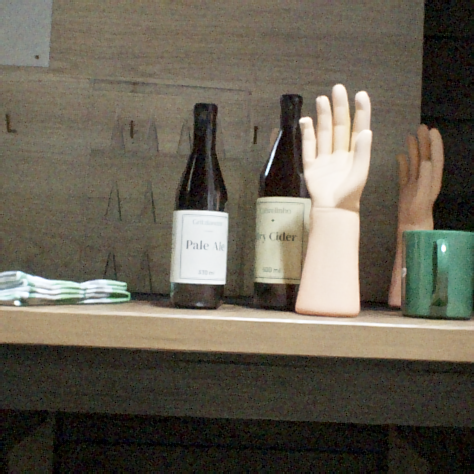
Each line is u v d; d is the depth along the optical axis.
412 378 0.822
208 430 1.489
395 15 1.424
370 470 1.493
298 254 0.961
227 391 0.817
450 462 1.004
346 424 1.495
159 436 1.486
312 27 1.419
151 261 1.396
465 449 0.947
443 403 0.822
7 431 1.054
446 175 1.518
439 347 0.785
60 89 1.405
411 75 1.420
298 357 0.820
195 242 0.893
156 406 0.815
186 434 1.488
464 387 0.823
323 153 0.899
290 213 0.961
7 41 1.404
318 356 0.783
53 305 0.857
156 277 1.395
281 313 0.897
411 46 1.422
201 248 0.893
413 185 1.122
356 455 1.493
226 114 1.410
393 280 1.107
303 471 1.490
